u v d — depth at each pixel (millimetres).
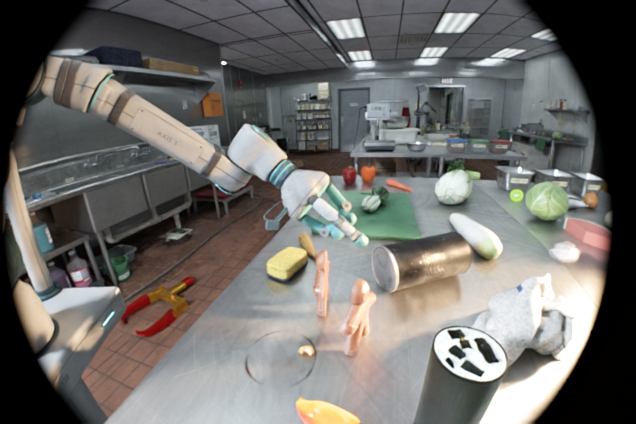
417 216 985
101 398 1198
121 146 2851
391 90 8469
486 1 2912
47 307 541
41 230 1606
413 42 5276
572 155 4380
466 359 231
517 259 660
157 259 2648
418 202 1137
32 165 1946
